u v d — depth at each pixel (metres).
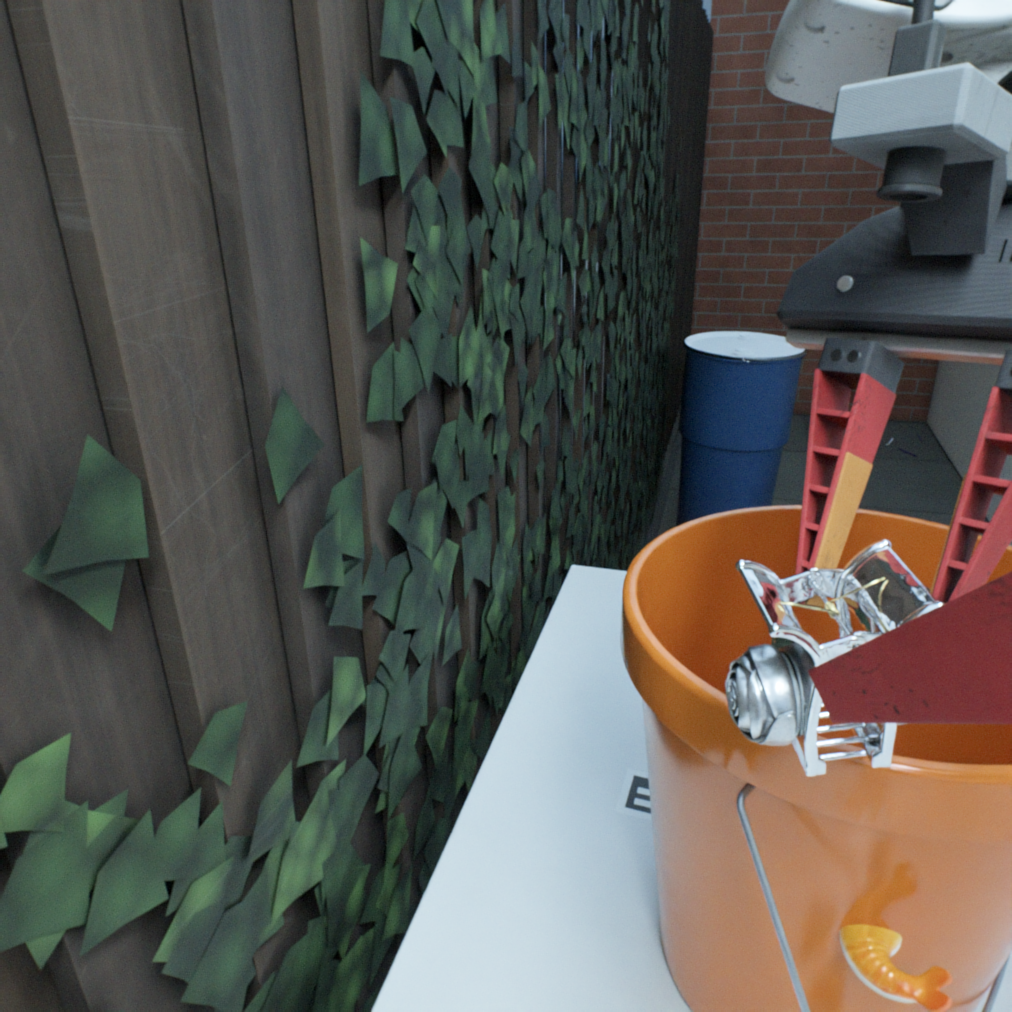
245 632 0.434
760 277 3.984
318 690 0.505
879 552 0.268
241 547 0.426
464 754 0.818
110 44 0.302
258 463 0.437
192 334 0.369
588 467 1.400
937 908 0.351
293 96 0.438
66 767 0.303
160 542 0.348
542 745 0.724
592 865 0.600
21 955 0.314
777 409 2.554
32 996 0.321
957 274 0.253
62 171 0.288
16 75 0.276
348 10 0.477
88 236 0.296
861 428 0.281
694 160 3.208
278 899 0.468
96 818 0.322
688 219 3.212
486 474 0.793
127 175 0.315
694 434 2.665
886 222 0.273
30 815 0.289
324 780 0.512
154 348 0.337
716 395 2.556
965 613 0.145
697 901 0.434
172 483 0.355
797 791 0.330
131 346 0.321
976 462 0.245
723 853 0.395
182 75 0.354
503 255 0.779
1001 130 0.213
